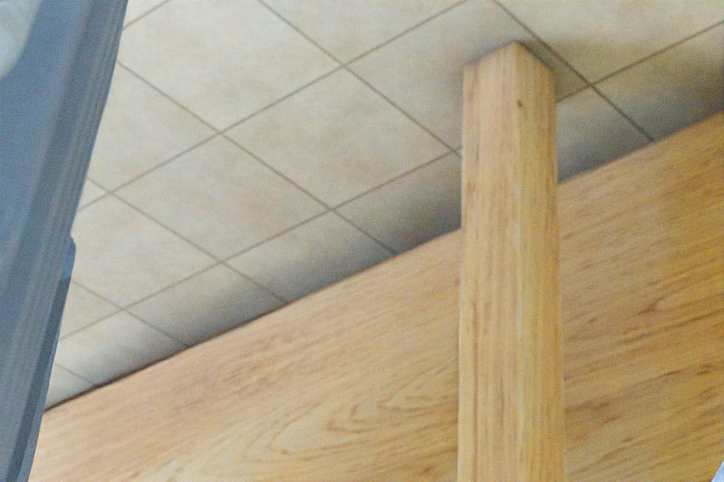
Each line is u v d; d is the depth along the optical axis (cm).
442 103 117.2
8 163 5.1
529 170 105.8
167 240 133.5
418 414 118.7
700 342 104.1
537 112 109.5
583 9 108.4
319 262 135.2
